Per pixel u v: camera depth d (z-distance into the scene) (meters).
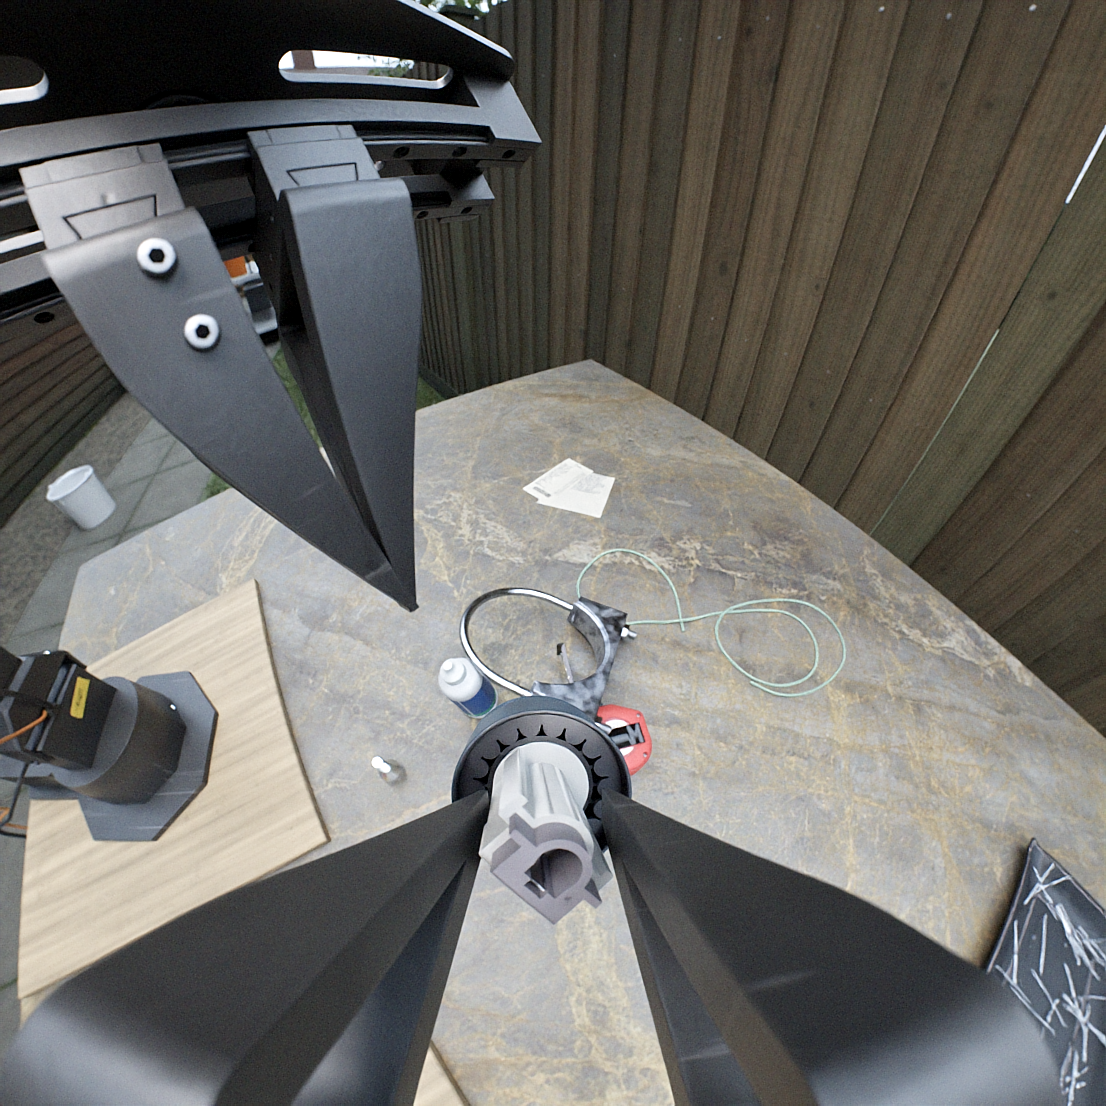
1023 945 0.205
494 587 0.525
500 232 1.217
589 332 1.146
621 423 0.809
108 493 1.703
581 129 0.758
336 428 0.062
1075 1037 0.140
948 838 0.294
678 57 0.499
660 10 0.455
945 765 0.350
